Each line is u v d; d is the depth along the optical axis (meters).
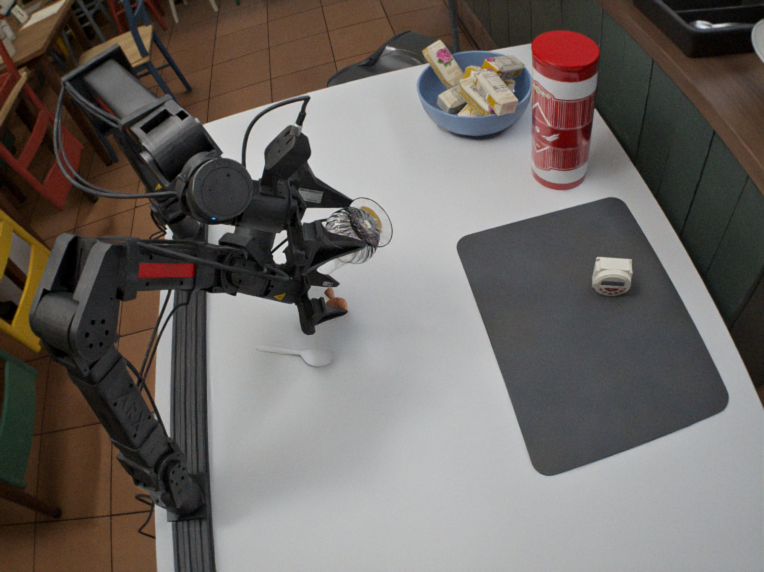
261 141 1.230
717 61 0.831
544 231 0.943
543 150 0.935
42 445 1.712
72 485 1.608
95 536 1.497
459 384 0.823
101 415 0.591
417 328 0.890
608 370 0.782
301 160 0.578
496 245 0.945
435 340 0.872
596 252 0.899
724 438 0.686
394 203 1.046
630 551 0.636
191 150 0.577
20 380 1.357
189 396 0.873
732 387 0.723
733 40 0.806
